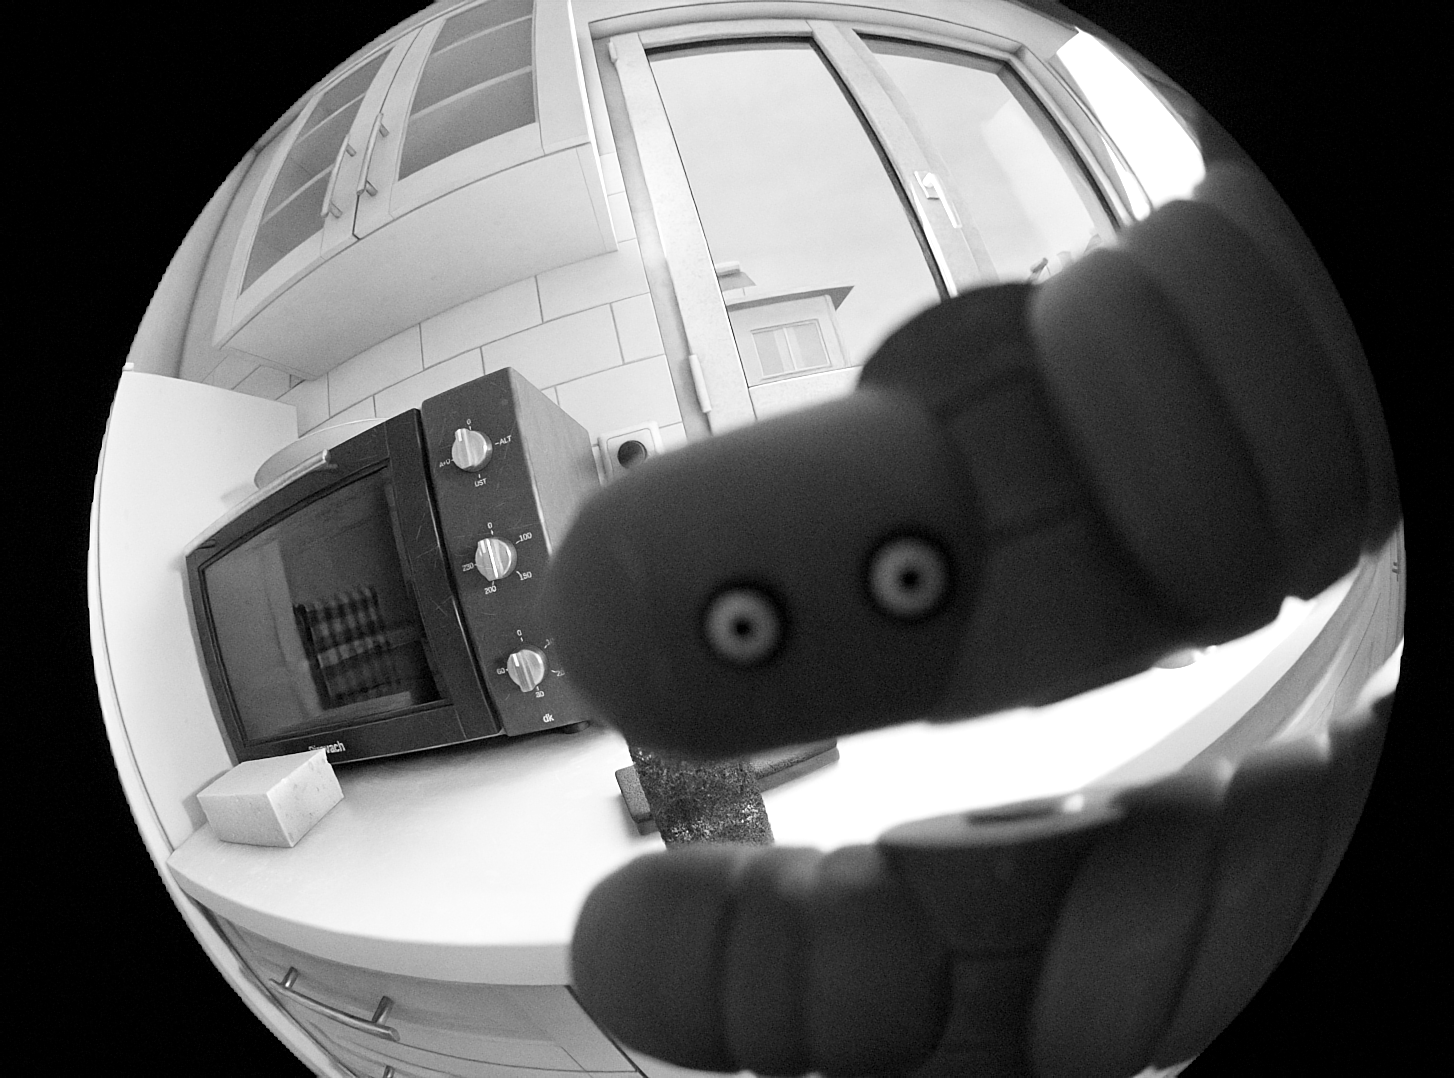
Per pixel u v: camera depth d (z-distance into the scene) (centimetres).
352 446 35.9
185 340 59.3
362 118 35.0
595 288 72.8
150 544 28.1
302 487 35.6
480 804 31.9
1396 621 39.5
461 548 38.0
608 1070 23.1
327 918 17.4
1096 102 69.1
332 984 21.0
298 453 41.0
